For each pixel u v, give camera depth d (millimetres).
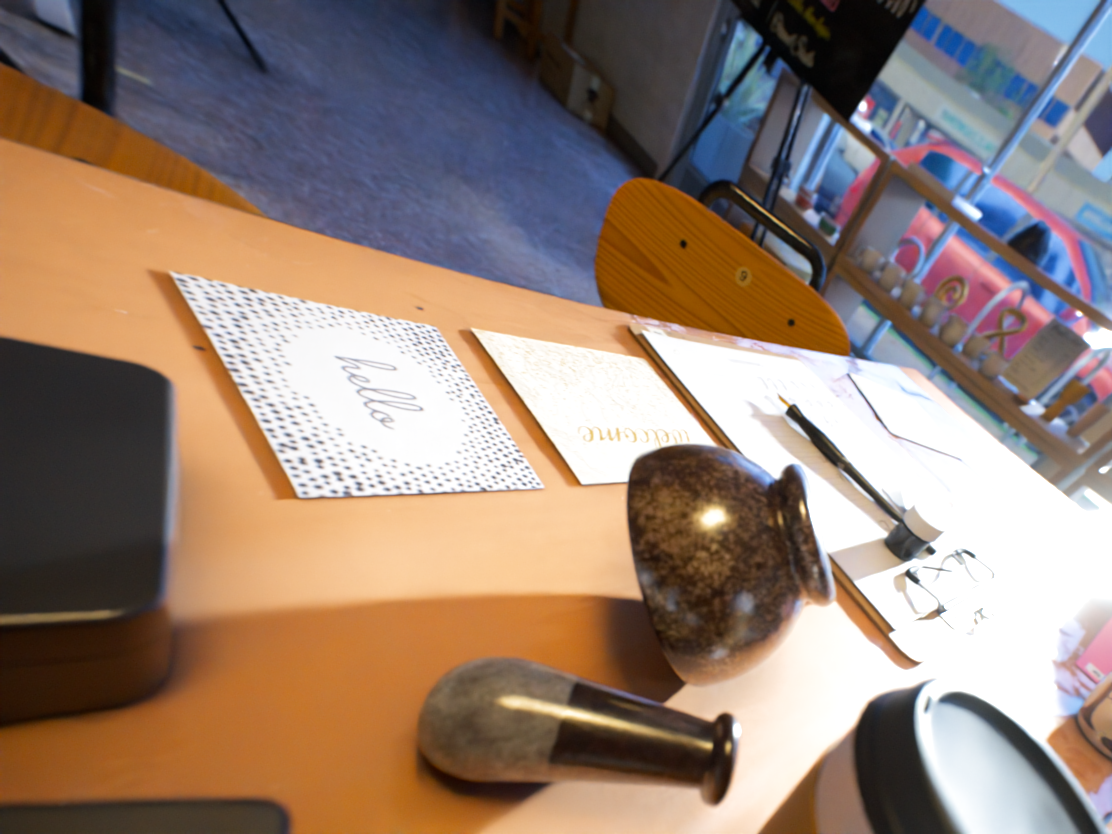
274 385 243
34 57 1582
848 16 1828
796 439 474
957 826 113
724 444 409
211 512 198
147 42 1874
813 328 830
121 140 723
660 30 3947
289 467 220
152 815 119
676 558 187
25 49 1585
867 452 540
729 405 450
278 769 160
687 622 190
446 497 247
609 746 168
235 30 2073
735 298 831
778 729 252
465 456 267
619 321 462
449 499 247
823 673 294
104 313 232
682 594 187
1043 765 148
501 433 291
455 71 3285
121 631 140
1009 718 150
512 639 216
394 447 250
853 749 133
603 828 187
